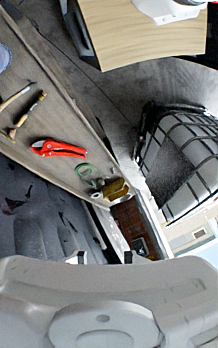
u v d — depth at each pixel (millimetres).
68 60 714
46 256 301
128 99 1178
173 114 1089
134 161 1917
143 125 1385
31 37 326
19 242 251
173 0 88
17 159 369
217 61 363
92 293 61
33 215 368
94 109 1163
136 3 129
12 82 209
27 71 207
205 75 1072
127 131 1536
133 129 1538
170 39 217
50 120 343
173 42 225
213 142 911
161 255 1995
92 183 705
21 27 264
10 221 268
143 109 1282
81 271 84
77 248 452
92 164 578
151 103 1198
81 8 125
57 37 540
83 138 446
